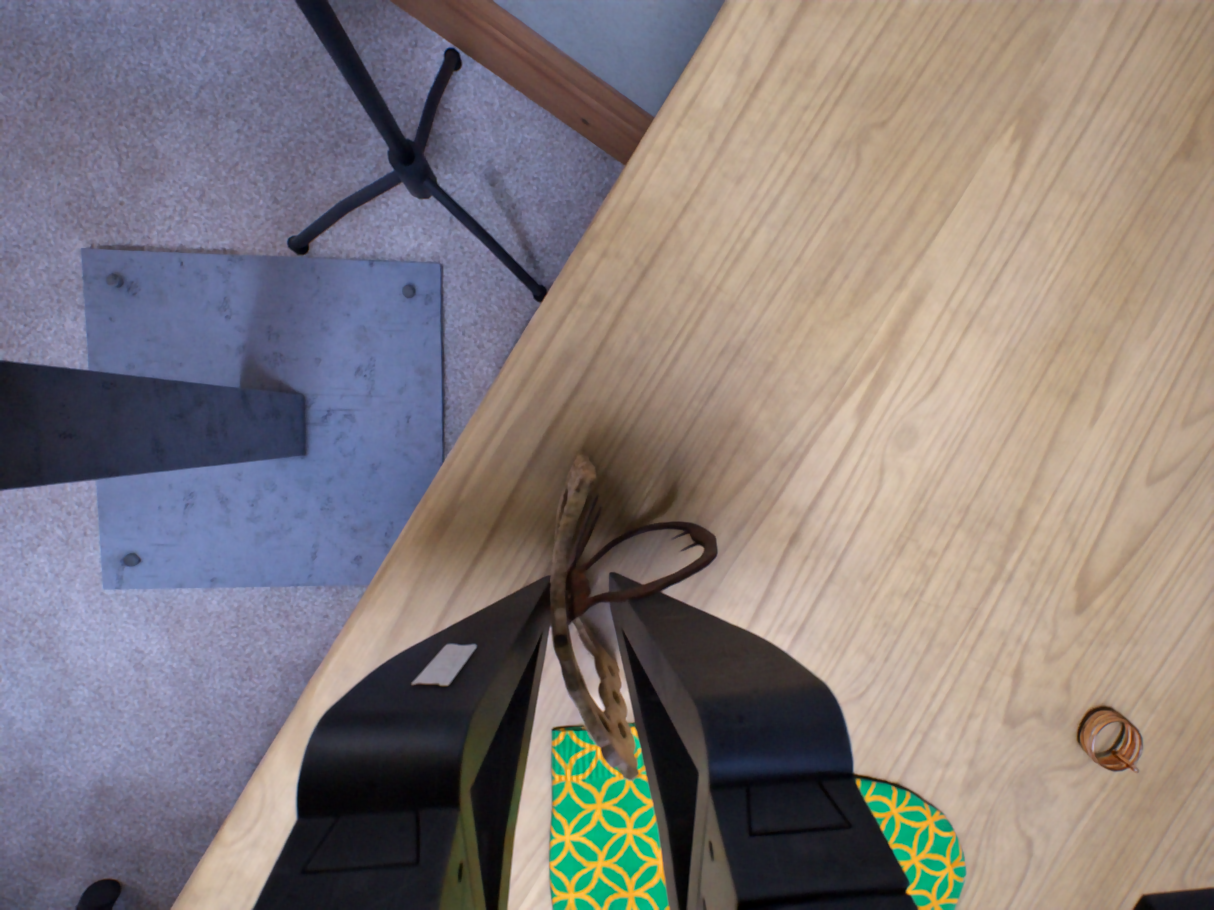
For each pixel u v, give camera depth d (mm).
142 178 807
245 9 803
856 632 183
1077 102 176
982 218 176
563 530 111
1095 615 192
